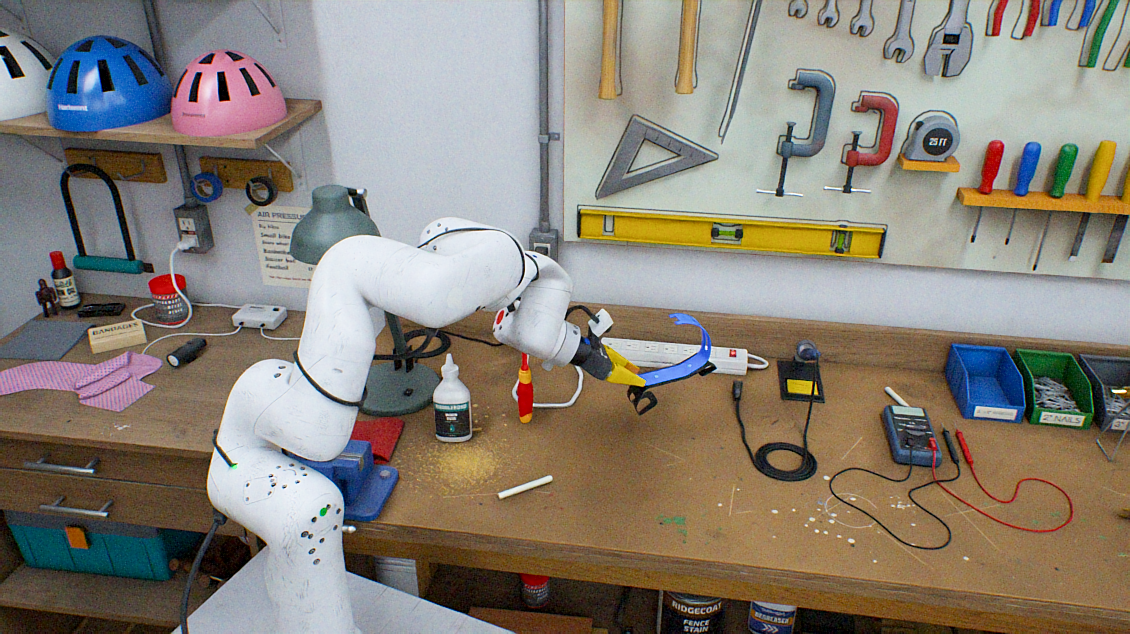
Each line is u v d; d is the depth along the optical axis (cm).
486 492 146.9
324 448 99.7
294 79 178.1
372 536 141.9
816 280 181.5
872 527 140.4
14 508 175.3
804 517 142.3
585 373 181.0
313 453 99.5
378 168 184.6
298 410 98.5
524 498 145.6
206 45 177.6
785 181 170.7
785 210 173.5
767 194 172.5
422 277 98.2
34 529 190.7
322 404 98.5
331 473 132.5
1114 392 153.1
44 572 196.8
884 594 131.3
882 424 165.9
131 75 160.4
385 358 109.7
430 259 99.9
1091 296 174.2
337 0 169.3
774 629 206.3
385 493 144.2
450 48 170.3
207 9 174.1
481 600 218.2
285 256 198.2
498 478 150.2
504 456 155.7
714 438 161.3
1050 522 142.1
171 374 178.9
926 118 159.3
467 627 121.5
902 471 153.3
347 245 103.8
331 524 101.6
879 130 163.5
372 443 155.6
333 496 101.3
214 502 104.2
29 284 213.1
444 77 173.2
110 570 193.8
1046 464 155.6
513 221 185.6
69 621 216.8
